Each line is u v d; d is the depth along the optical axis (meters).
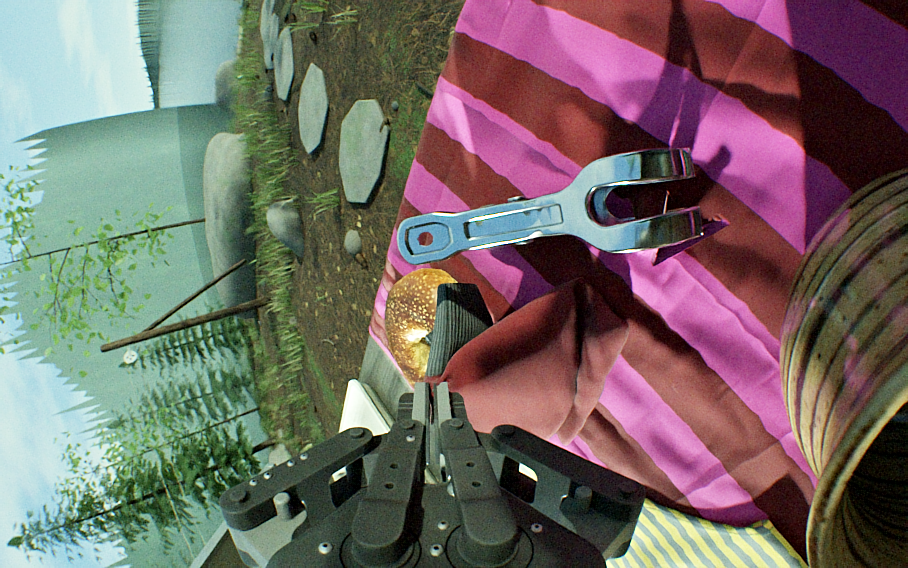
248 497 0.088
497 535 0.073
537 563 0.072
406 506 0.083
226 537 0.834
